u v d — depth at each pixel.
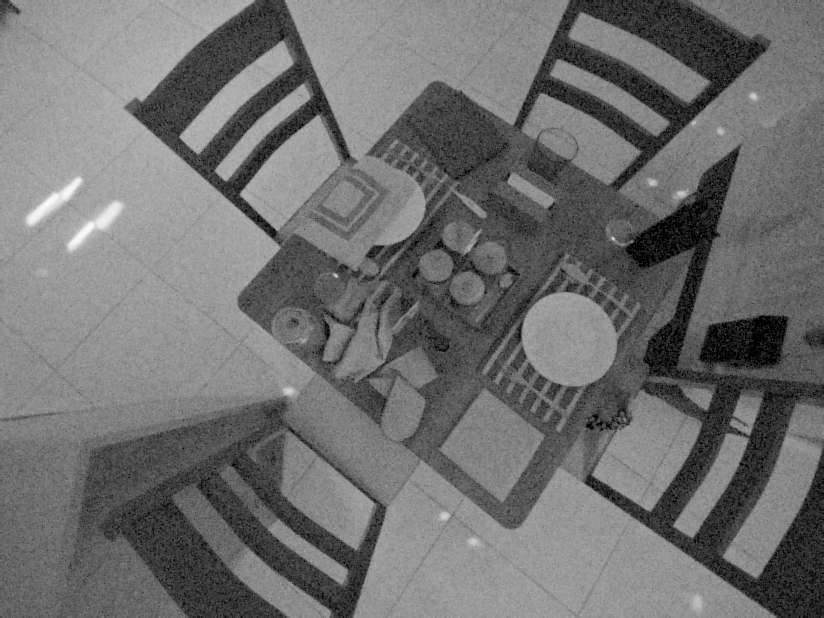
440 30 1.726
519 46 1.702
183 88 0.618
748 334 0.809
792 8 1.743
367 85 1.657
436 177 0.703
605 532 1.232
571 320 0.631
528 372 0.620
